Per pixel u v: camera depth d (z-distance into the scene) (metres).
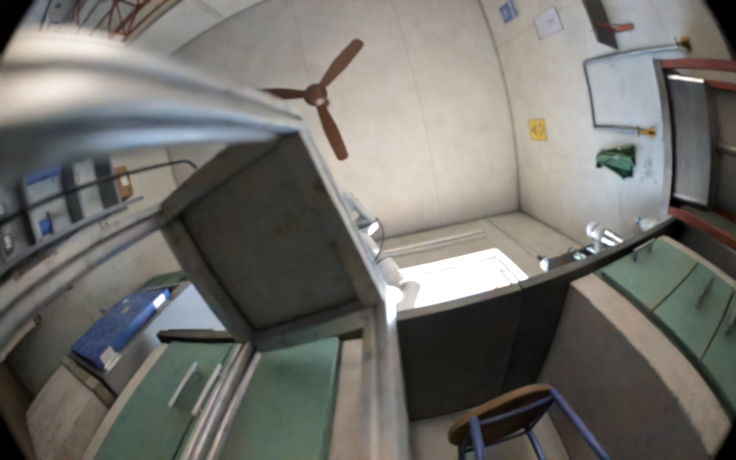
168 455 0.216
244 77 1.899
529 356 0.610
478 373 0.624
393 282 0.804
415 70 1.912
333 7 1.641
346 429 0.327
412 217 2.455
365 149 2.210
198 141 0.130
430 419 0.730
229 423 0.266
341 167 2.274
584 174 1.258
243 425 0.323
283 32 1.733
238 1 1.380
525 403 0.390
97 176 1.116
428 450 0.607
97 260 0.171
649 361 0.188
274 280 0.406
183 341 0.603
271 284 0.409
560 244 1.563
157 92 0.063
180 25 1.270
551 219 1.825
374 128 2.135
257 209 0.358
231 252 0.387
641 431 0.132
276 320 0.441
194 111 0.091
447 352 0.579
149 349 0.608
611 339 0.320
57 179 0.668
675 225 0.431
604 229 0.911
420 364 0.596
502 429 0.443
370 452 0.158
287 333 0.405
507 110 2.011
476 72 1.884
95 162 1.068
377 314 0.362
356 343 0.537
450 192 2.354
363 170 2.285
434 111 2.061
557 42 0.970
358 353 0.504
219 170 0.297
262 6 1.577
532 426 0.422
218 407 0.267
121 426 0.233
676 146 0.297
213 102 0.107
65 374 0.273
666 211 0.405
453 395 0.668
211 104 0.105
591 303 0.406
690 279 0.217
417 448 0.625
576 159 1.304
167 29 1.199
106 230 0.196
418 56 1.855
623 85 0.619
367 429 0.184
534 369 0.643
